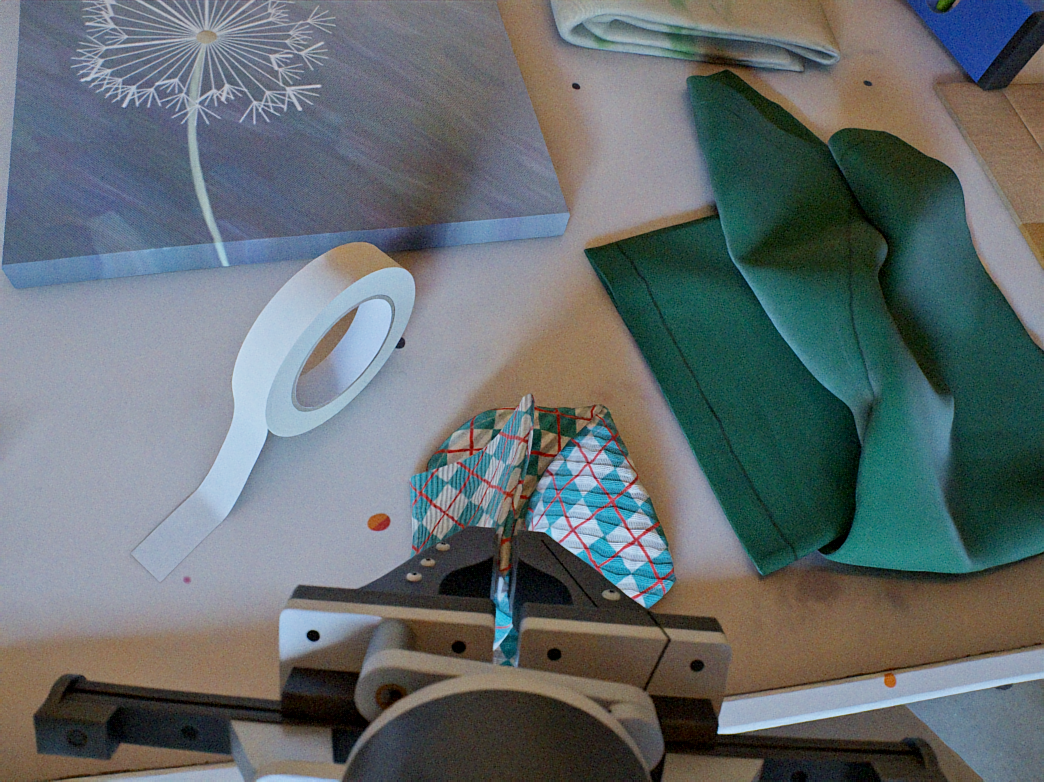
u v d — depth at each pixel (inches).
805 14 19.13
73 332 12.91
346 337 12.81
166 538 11.56
